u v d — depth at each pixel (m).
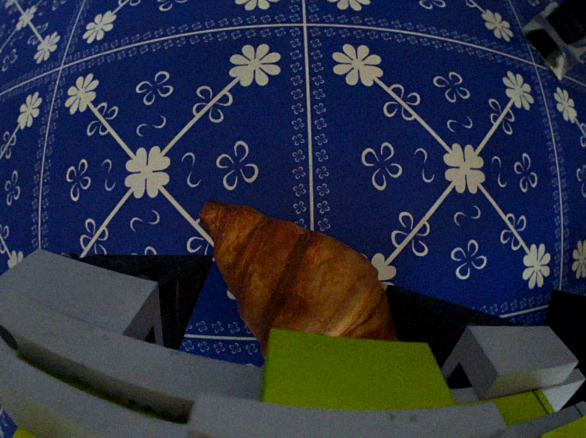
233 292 0.129
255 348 0.149
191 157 0.152
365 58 0.152
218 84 0.153
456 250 0.149
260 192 0.151
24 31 0.157
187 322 0.101
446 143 0.151
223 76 0.153
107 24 0.155
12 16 0.159
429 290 0.149
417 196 0.150
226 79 0.153
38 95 0.155
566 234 0.148
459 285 0.149
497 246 0.149
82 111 0.153
